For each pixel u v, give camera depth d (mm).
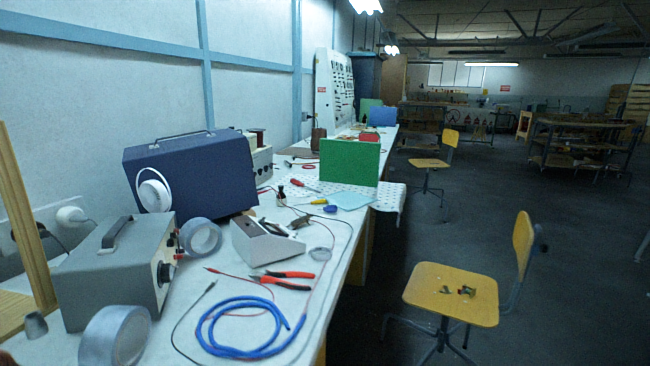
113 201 1051
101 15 947
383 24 8127
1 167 550
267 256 836
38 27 782
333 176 1571
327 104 2962
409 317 1950
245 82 1798
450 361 1643
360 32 5166
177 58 1263
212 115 1498
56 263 833
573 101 9987
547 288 2276
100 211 1009
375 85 4598
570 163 5420
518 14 6777
